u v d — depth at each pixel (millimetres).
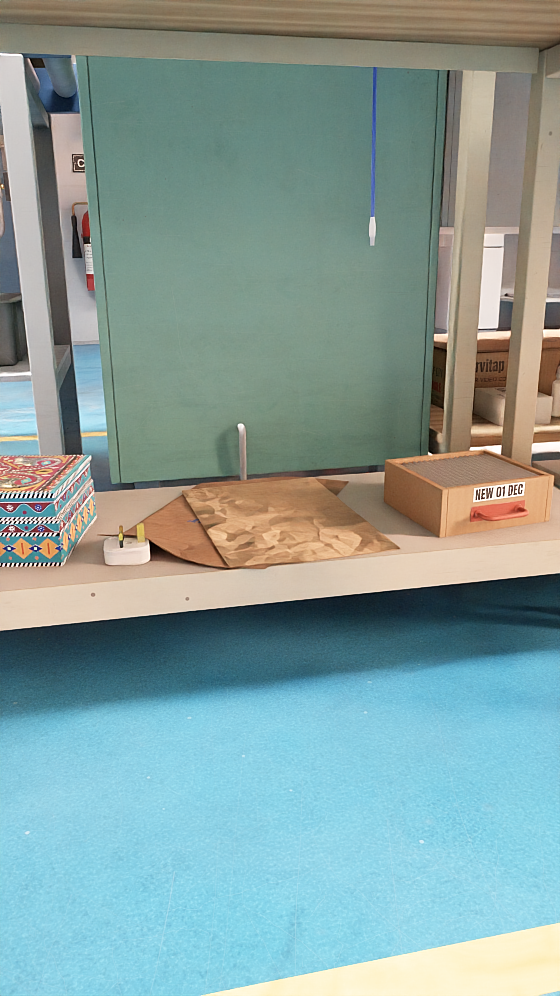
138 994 503
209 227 1148
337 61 1001
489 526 938
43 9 870
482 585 1114
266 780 707
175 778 711
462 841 631
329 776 711
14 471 898
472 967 519
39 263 1205
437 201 1208
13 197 1170
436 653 927
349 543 899
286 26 946
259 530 941
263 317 1206
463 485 914
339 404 1276
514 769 718
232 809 670
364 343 1253
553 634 970
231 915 563
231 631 987
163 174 1112
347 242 1198
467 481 947
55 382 1266
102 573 825
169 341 1186
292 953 532
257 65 1095
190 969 521
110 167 1095
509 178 1352
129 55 949
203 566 840
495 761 729
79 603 795
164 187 1118
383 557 854
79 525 915
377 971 517
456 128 1307
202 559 852
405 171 1184
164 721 798
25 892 585
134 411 1208
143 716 807
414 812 664
